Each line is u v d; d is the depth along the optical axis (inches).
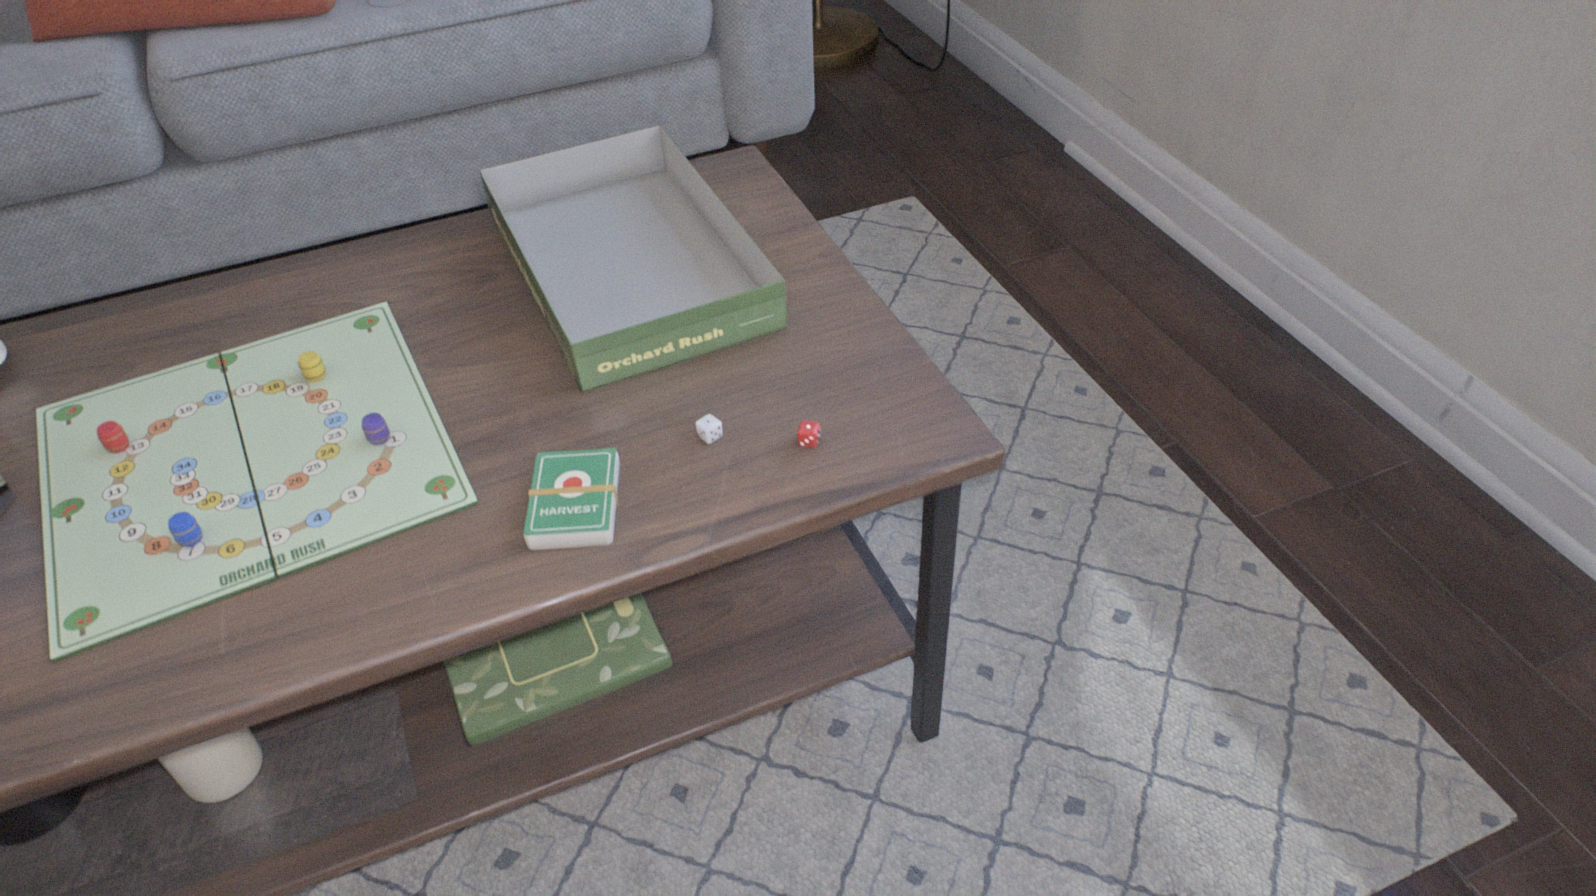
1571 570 52.47
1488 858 42.65
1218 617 50.95
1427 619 50.74
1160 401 61.94
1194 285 69.56
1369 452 58.53
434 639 30.42
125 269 62.74
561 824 44.73
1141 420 60.89
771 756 46.60
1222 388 62.54
